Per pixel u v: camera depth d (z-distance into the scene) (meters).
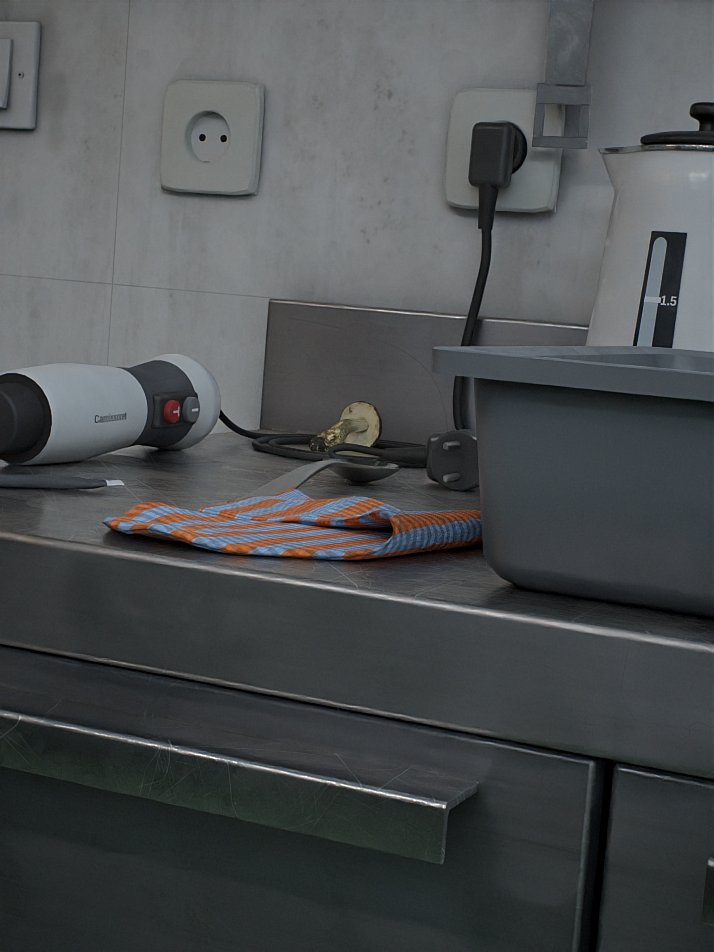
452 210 1.293
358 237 1.326
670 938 0.652
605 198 1.244
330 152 1.331
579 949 0.669
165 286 1.399
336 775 0.673
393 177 1.311
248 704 0.720
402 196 1.309
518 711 0.658
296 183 1.344
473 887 0.683
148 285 1.405
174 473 1.008
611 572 0.677
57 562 0.739
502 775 0.675
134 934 0.751
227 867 0.729
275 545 0.744
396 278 1.315
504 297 1.281
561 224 1.259
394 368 1.294
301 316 1.323
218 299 1.380
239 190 1.354
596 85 1.241
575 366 0.657
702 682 0.628
